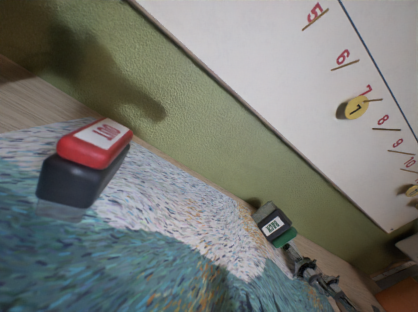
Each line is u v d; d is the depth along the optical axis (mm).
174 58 204
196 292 120
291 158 293
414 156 289
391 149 278
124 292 92
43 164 73
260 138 268
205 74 215
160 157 245
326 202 359
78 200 89
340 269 398
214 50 190
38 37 185
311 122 244
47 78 206
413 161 295
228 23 178
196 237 164
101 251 100
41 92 181
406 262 514
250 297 149
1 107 133
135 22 183
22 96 158
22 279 71
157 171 211
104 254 100
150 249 123
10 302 65
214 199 254
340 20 182
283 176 313
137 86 218
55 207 102
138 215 139
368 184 319
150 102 229
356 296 325
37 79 195
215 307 120
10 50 189
